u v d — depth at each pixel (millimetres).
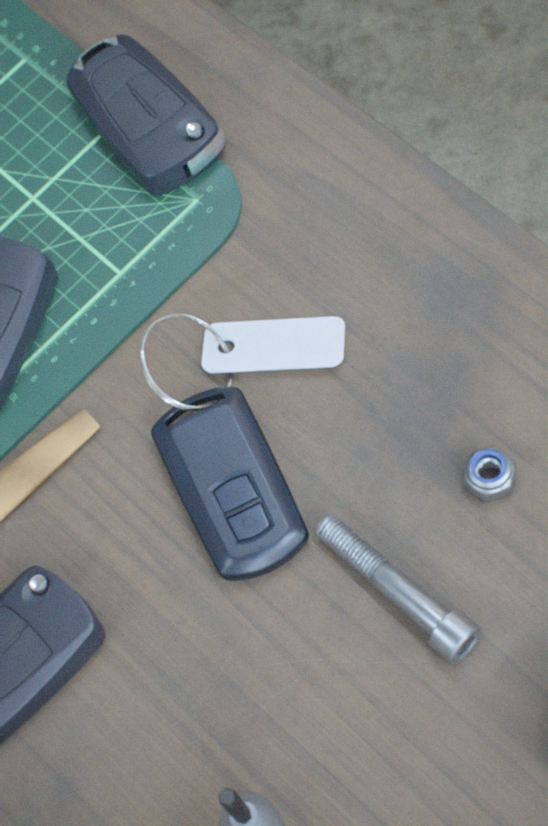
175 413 638
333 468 629
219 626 613
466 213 661
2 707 600
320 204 673
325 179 677
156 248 674
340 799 582
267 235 672
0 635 609
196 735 599
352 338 648
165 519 632
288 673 602
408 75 1743
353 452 630
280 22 1794
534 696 585
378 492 623
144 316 663
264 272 666
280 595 614
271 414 642
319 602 610
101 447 648
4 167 701
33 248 665
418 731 587
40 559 634
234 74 703
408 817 576
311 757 589
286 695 599
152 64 691
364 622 605
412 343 644
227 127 694
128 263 674
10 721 601
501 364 634
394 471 625
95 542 633
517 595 600
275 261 667
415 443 628
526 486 615
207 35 713
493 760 579
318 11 1791
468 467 610
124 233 679
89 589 627
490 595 601
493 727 583
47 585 613
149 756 599
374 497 622
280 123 691
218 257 671
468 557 608
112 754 601
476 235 657
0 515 639
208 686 605
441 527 614
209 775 593
